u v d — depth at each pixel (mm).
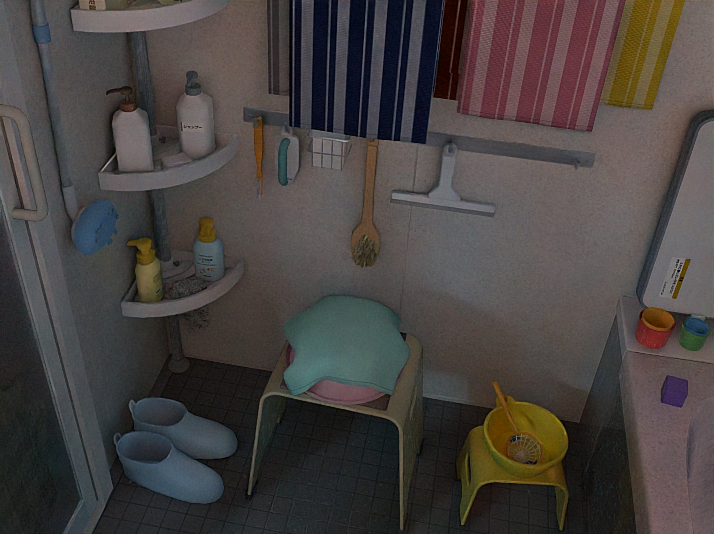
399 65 1484
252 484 1909
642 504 1463
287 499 1937
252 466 1854
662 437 1562
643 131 1648
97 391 1827
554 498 1988
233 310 2158
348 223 1918
